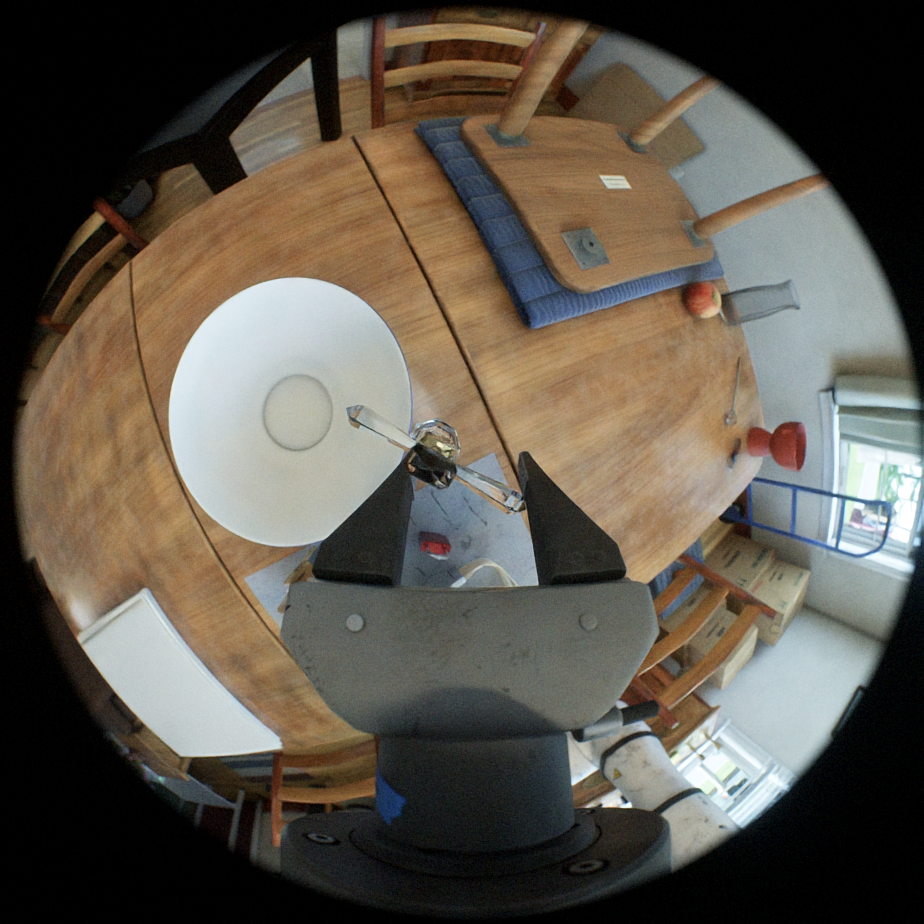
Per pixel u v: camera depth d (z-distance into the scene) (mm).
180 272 284
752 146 433
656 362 484
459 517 433
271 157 800
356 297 281
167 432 317
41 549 201
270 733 385
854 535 778
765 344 1062
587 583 104
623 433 481
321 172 316
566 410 451
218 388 299
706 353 518
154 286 272
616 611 86
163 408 310
